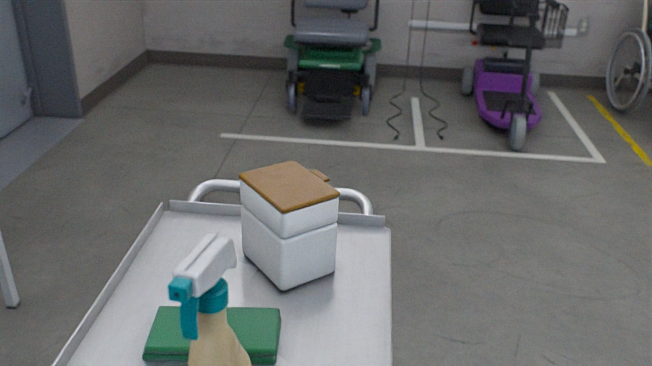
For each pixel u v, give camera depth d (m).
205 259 0.513
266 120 3.823
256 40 4.669
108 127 3.630
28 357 1.952
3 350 1.975
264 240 0.912
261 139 3.556
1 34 3.340
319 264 0.927
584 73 4.578
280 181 0.915
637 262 2.566
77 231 2.616
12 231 2.597
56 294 2.236
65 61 3.555
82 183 2.999
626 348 2.094
